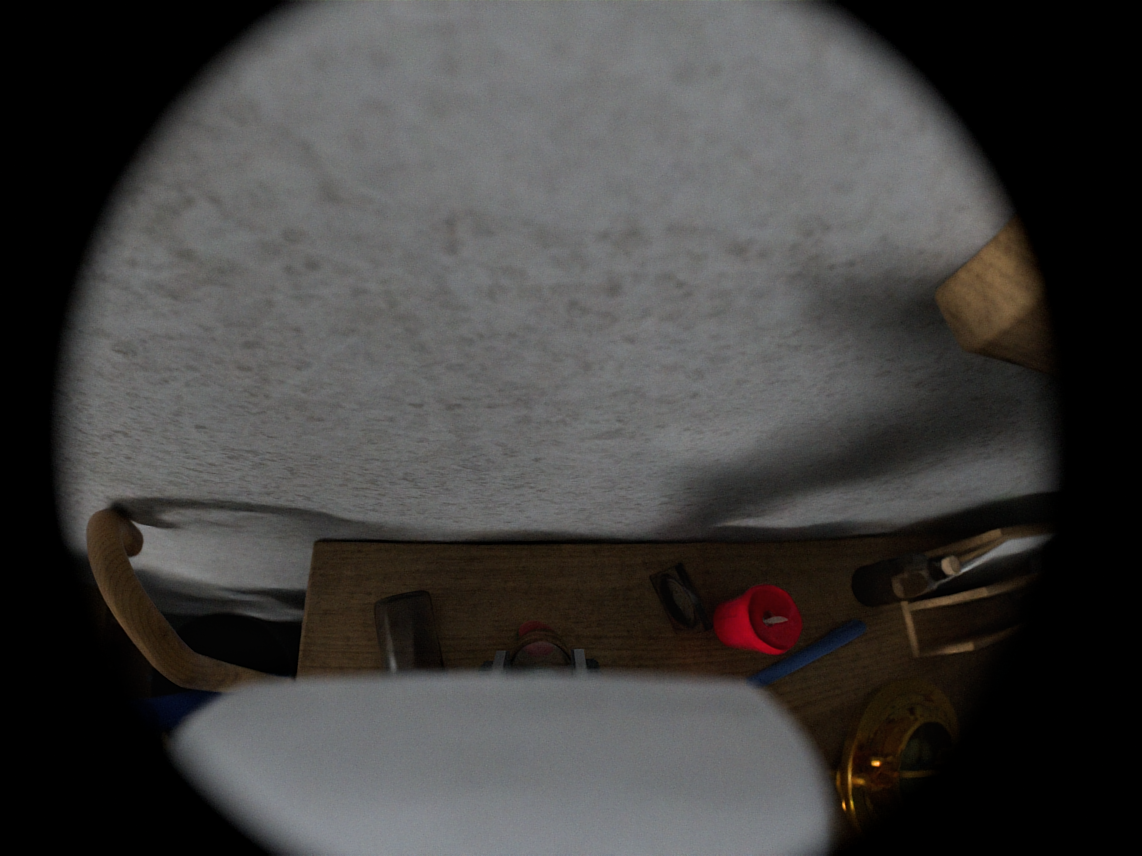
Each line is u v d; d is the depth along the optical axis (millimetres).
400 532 321
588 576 359
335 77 64
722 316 124
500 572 345
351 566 323
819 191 88
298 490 234
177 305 106
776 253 104
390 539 339
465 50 63
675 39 62
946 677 385
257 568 443
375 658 300
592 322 124
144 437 170
